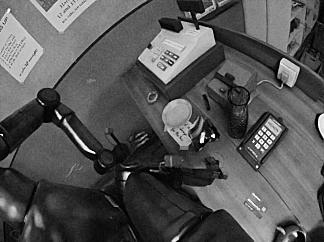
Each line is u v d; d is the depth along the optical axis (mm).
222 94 519
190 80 671
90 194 286
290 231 234
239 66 500
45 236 136
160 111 730
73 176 1434
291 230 234
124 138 1519
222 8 1003
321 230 190
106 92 1097
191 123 621
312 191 277
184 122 633
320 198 238
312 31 1340
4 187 150
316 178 285
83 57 831
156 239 96
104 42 849
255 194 385
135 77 978
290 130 409
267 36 1197
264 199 363
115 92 1142
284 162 378
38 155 1019
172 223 100
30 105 315
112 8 726
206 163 358
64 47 714
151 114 747
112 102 1183
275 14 894
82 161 1382
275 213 322
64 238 145
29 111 303
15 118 254
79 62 836
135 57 1045
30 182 226
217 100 578
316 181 281
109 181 1813
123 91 1177
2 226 471
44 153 1051
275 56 476
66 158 1238
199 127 554
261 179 398
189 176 293
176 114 673
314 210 243
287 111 442
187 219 97
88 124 1175
